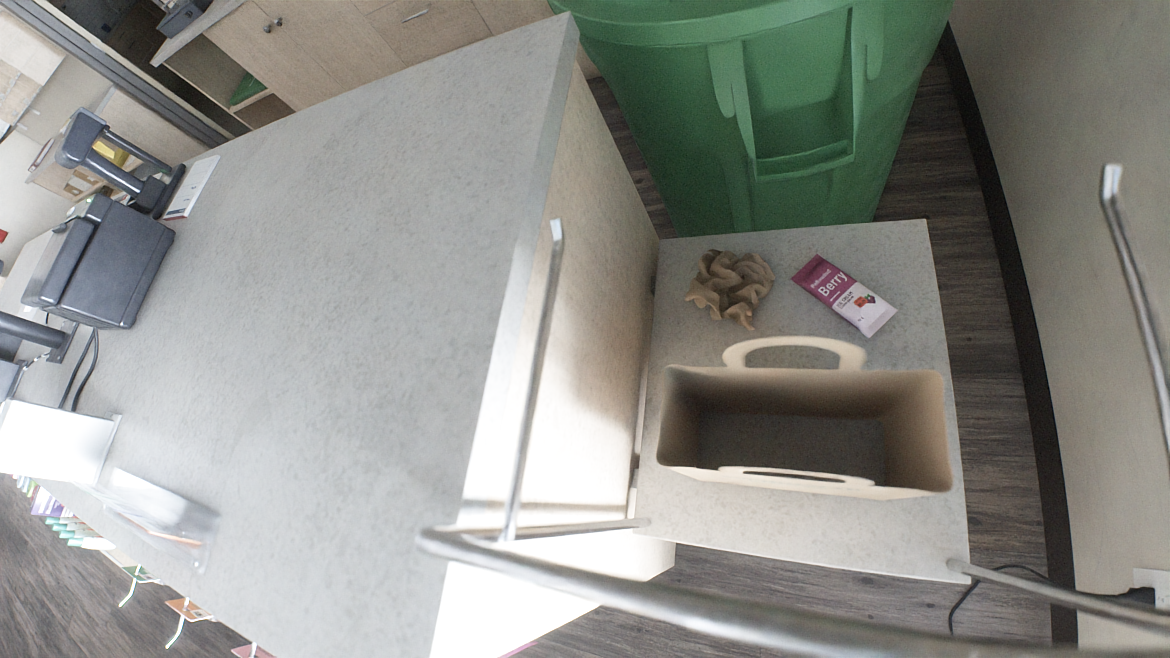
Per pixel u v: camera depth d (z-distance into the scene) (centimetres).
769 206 87.4
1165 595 45.5
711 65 56.1
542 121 44.6
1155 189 50.9
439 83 56.1
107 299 65.3
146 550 45.8
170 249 74.7
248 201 67.2
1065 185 72.8
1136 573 52.3
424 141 52.1
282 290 52.8
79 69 246.0
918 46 57.9
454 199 45.5
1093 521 64.5
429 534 22.6
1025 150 85.7
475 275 40.1
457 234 43.2
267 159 70.3
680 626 99.9
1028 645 12.5
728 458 62.5
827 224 91.9
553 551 44.8
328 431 40.4
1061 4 66.5
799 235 70.5
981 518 84.6
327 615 33.0
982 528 83.9
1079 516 68.6
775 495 58.3
